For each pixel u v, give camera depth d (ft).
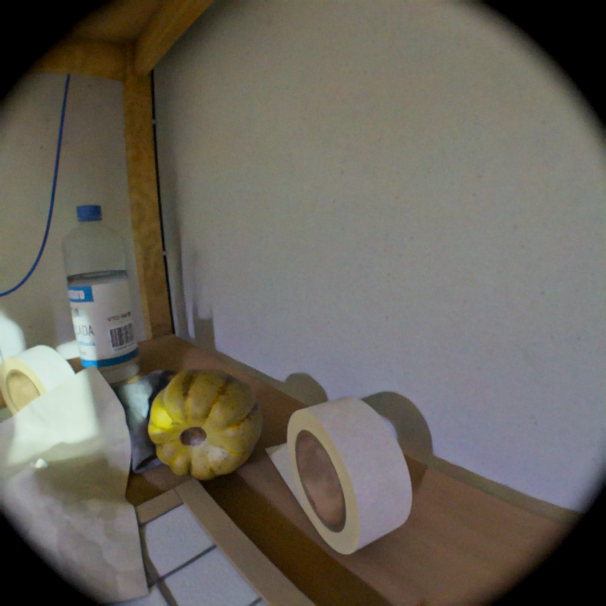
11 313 1.850
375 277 1.075
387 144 0.952
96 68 1.627
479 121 0.747
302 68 1.134
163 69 1.998
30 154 1.778
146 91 1.822
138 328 2.466
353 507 0.522
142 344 1.989
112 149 2.127
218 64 1.521
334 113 1.072
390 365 1.092
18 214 1.797
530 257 0.726
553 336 0.714
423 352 0.991
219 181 1.691
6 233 1.766
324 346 1.317
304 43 1.101
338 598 0.523
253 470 0.886
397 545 0.630
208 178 1.771
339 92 1.039
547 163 0.657
